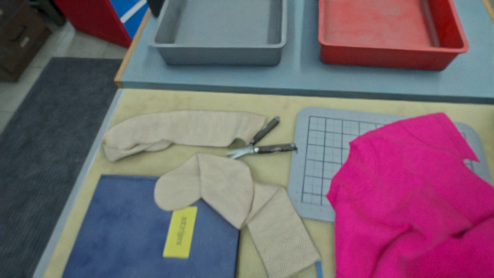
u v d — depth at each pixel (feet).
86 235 1.143
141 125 1.443
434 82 1.702
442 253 1.084
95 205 1.207
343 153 1.325
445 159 1.260
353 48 1.656
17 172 4.290
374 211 1.165
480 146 1.311
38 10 6.339
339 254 1.063
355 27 1.979
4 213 3.966
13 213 3.956
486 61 1.769
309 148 1.347
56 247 1.176
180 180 1.238
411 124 1.380
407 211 1.072
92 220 1.174
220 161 1.288
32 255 3.653
